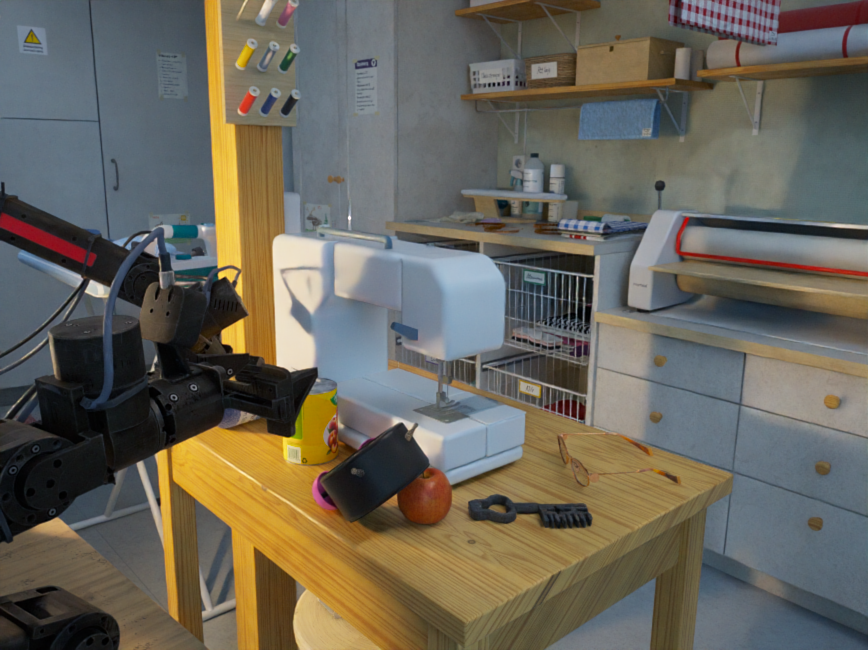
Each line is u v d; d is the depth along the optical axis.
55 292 3.411
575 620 0.845
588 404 2.307
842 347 1.806
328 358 1.097
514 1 2.706
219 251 1.392
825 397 1.749
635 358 2.167
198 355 0.702
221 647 1.762
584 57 2.582
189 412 0.592
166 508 1.244
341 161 3.143
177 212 3.727
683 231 2.207
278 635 1.533
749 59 2.183
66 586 0.799
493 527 0.836
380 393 1.059
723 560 2.105
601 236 2.276
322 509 0.874
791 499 1.872
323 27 3.124
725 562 2.101
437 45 2.925
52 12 3.212
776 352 1.824
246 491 0.974
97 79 3.376
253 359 1.060
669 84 2.335
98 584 0.804
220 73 1.294
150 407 0.568
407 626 0.766
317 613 1.154
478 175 3.193
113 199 3.512
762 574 2.022
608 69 2.511
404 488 0.832
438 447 0.903
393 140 2.865
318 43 3.167
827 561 1.825
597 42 2.793
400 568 0.751
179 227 1.520
